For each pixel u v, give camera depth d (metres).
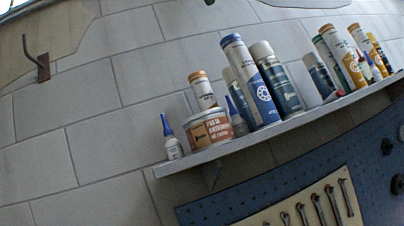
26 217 0.509
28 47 0.664
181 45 0.743
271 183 0.623
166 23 0.763
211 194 0.611
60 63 0.667
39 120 0.604
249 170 0.651
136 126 0.644
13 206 0.509
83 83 0.659
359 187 0.656
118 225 0.555
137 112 0.657
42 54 0.662
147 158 0.622
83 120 0.626
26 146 0.573
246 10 0.834
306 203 0.602
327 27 0.577
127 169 0.605
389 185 0.676
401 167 0.710
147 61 0.709
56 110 0.622
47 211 0.530
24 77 0.634
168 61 0.719
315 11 0.905
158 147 0.635
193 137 0.431
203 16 0.794
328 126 0.732
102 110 0.643
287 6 0.877
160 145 0.638
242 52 0.474
